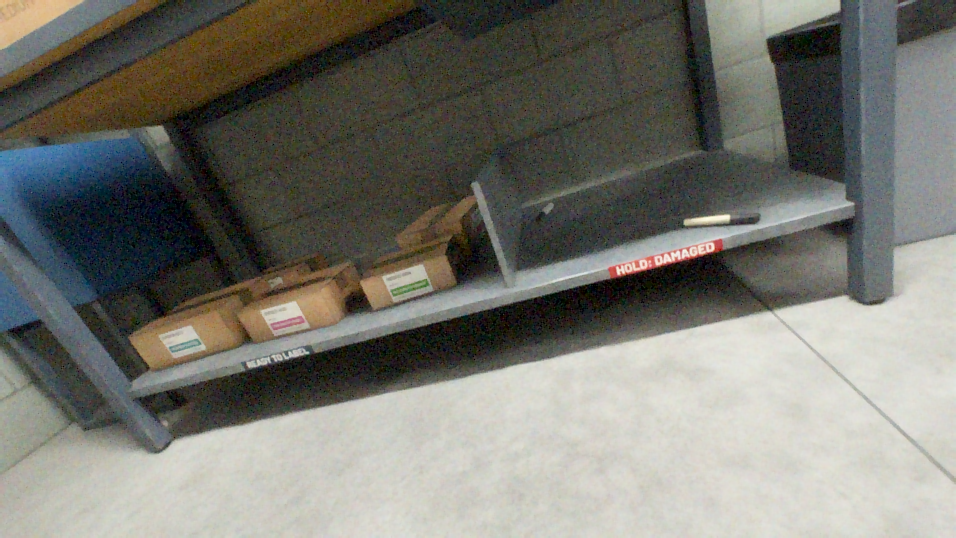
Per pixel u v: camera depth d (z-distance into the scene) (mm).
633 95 1288
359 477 786
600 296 1099
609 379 797
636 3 1194
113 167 1368
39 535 975
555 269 860
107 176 1342
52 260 1177
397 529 651
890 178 651
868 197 666
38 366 1376
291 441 973
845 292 794
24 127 1010
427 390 974
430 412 894
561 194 1436
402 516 670
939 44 708
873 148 638
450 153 1427
